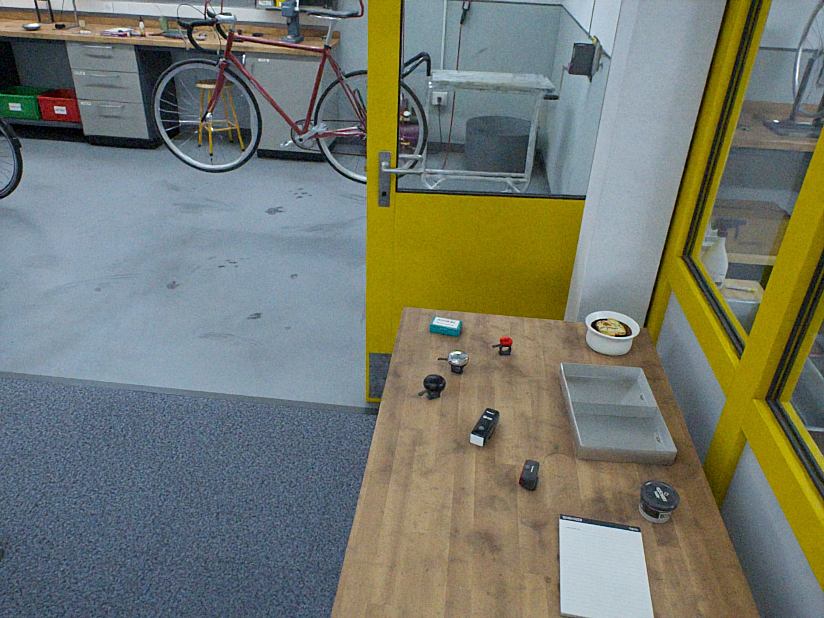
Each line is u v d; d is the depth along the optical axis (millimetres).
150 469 2401
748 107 3781
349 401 2790
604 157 1944
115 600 1940
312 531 2189
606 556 1163
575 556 1160
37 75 5982
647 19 1710
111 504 2252
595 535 1203
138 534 2149
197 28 5613
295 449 2524
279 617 1915
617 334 1728
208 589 1984
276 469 2428
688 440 1454
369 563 1140
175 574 2025
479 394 1566
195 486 2339
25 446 2476
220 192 4827
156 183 4932
